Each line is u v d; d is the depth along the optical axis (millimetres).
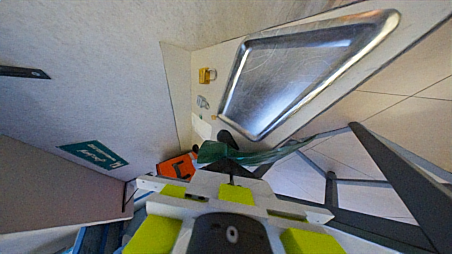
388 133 467
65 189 277
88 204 324
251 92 156
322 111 99
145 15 200
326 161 691
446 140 375
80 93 227
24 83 180
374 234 107
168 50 250
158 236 59
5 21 138
